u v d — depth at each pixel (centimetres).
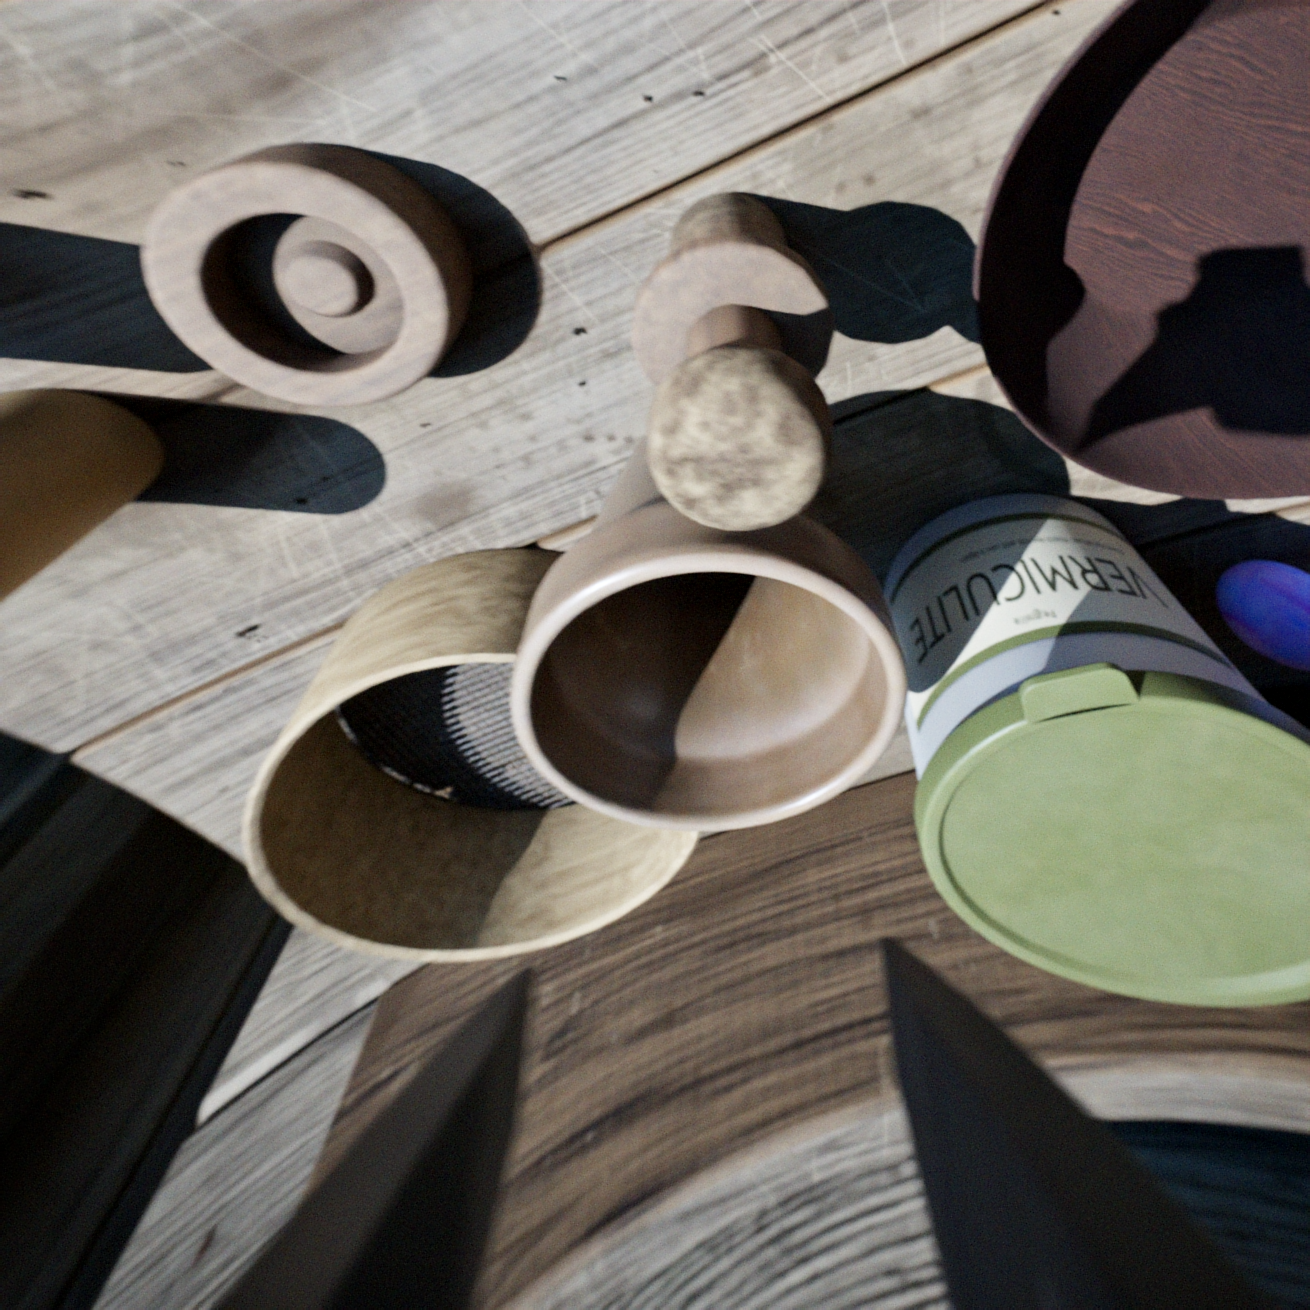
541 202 25.5
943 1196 8.5
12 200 25.2
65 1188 63.8
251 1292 7.0
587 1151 36.2
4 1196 66.0
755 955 37.1
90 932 65.6
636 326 20.2
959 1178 8.1
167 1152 61.0
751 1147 33.8
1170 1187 32.4
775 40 23.3
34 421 26.8
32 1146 67.2
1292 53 23.8
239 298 25.2
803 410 15.2
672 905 40.1
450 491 31.0
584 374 28.7
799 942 36.6
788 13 23.0
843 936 36.1
